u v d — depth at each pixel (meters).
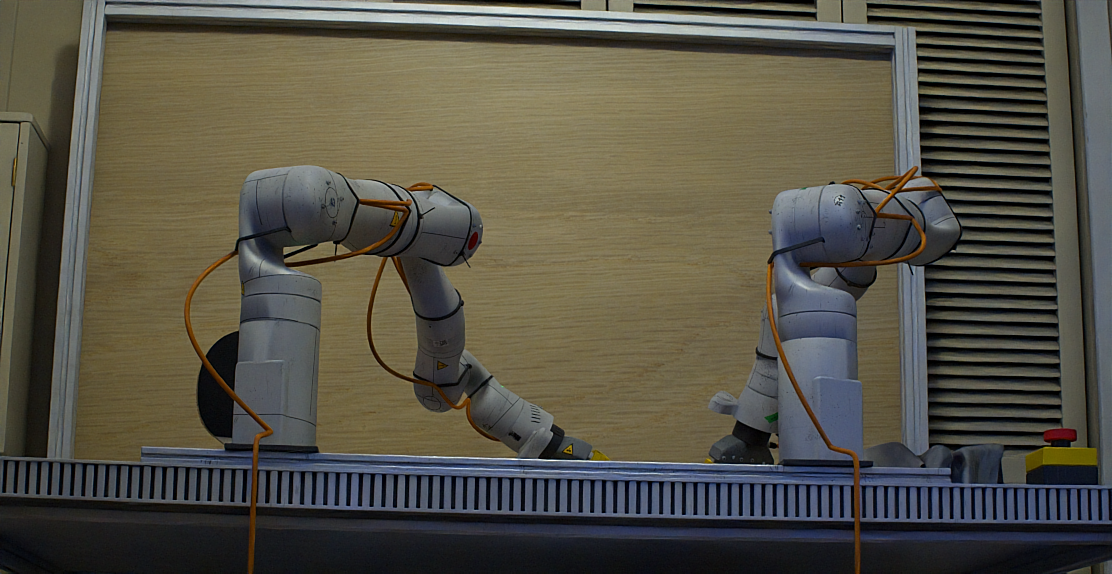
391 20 3.390
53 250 3.402
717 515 2.075
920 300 3.342
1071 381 3.519
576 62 3.439
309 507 2.038
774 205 2.232
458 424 3.272
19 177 3.246
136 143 3.345
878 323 3.368
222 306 3.289
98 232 3.303
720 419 3.307
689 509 2.068
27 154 3.257
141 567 3.017
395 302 3.313
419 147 3.381
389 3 3.398
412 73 3.412
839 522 2.086
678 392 3.313
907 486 2.092
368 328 2.626
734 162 3.417
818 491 2.086
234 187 3.340
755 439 2.862
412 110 3.396
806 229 2.200
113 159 3.336
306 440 2.114
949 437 3.486
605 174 3.394
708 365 3.328
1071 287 3.561
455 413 3.276
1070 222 3.591
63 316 3.225
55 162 3.439
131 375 3.250
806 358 2.163
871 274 2.720
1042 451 2.202
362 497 2.047
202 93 3.375
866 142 3.445
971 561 2.693
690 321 3.344
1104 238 3.538
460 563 2.801
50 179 3.431
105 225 3.307
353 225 2.241
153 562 2.921
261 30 3.410
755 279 3.370
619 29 3.418
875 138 3.448
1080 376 3.522
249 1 3.380
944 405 3.510
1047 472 2.195
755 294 3.364
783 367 2.185
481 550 2.607
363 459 2.097
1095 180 3.564
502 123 3.402
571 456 2.816
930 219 2.568
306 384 2.126
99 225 3.306
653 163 3.406
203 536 2.515
